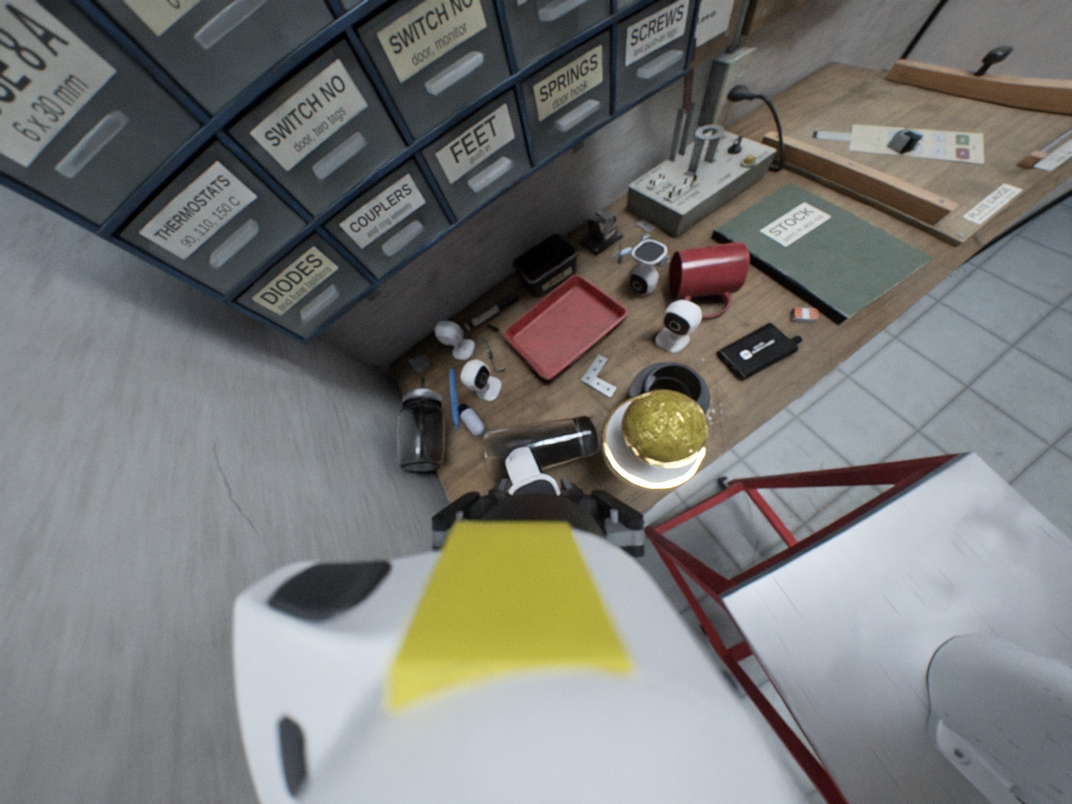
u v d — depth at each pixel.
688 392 0.362
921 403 0.968
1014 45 0.557
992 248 1.058
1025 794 0.197
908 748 0.246
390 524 0.345
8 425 0.117
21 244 0.158
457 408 0.509
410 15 0.167
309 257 0.251
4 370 0.125
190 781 0.105
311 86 0.170
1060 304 0.918
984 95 0.410
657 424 0.161
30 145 0.120
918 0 0.554
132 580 0.130
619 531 0.153
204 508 0.183
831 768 0.258
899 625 0.283
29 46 0.104
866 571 0.310
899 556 0.304
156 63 0.129
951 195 0.378
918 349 1.030
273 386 0.313
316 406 0.360
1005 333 0.948
